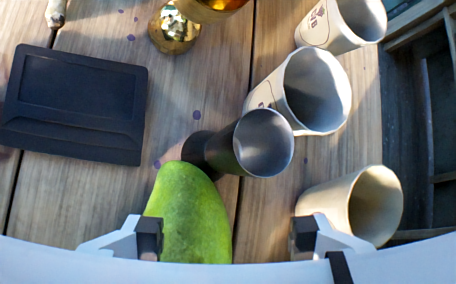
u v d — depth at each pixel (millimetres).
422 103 1604
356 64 363
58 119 244
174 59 301
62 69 261
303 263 89
